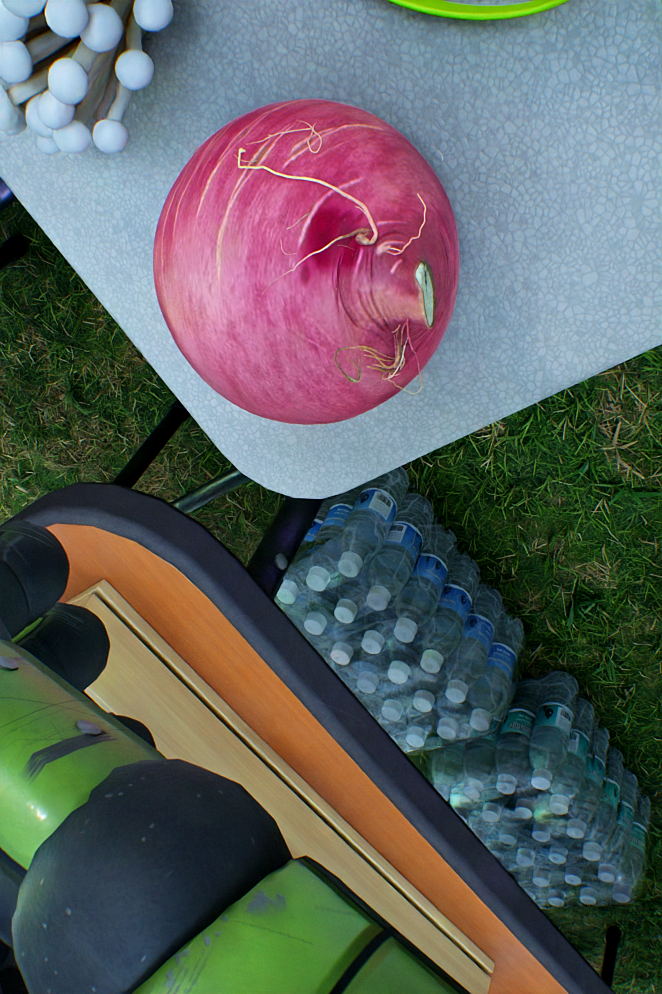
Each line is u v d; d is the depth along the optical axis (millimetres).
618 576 1327
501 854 1548
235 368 260
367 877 574
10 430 1625
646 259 292
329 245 239
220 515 1534
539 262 307
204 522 1584
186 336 266
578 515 1286
